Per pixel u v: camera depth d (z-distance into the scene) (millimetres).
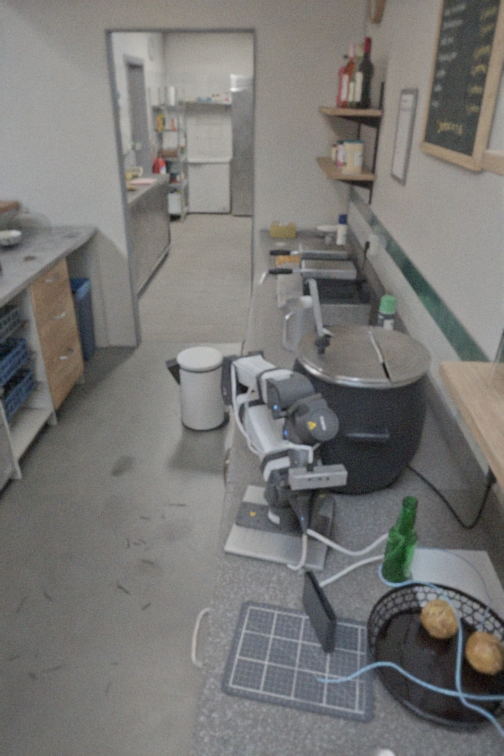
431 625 869
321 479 827
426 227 1696
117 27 3002
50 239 3296
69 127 3285
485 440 593
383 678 779
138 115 6992
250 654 859
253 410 1120
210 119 8313
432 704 785
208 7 2935
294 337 1853
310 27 2961
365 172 2626
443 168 1534
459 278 1383
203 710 781
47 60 3102
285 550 1047
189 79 8042
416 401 1094
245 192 8084
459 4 1359
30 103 3224
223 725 762
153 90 7296
